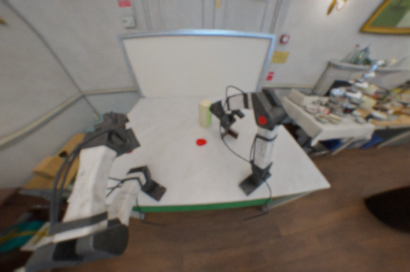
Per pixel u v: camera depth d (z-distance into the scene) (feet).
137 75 3.409
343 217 3.312
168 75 3.505
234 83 3.853
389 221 2.991
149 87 3.735
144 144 2.330
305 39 3.988
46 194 3.043
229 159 2.095
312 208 3.608
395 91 4.610
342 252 2.674
